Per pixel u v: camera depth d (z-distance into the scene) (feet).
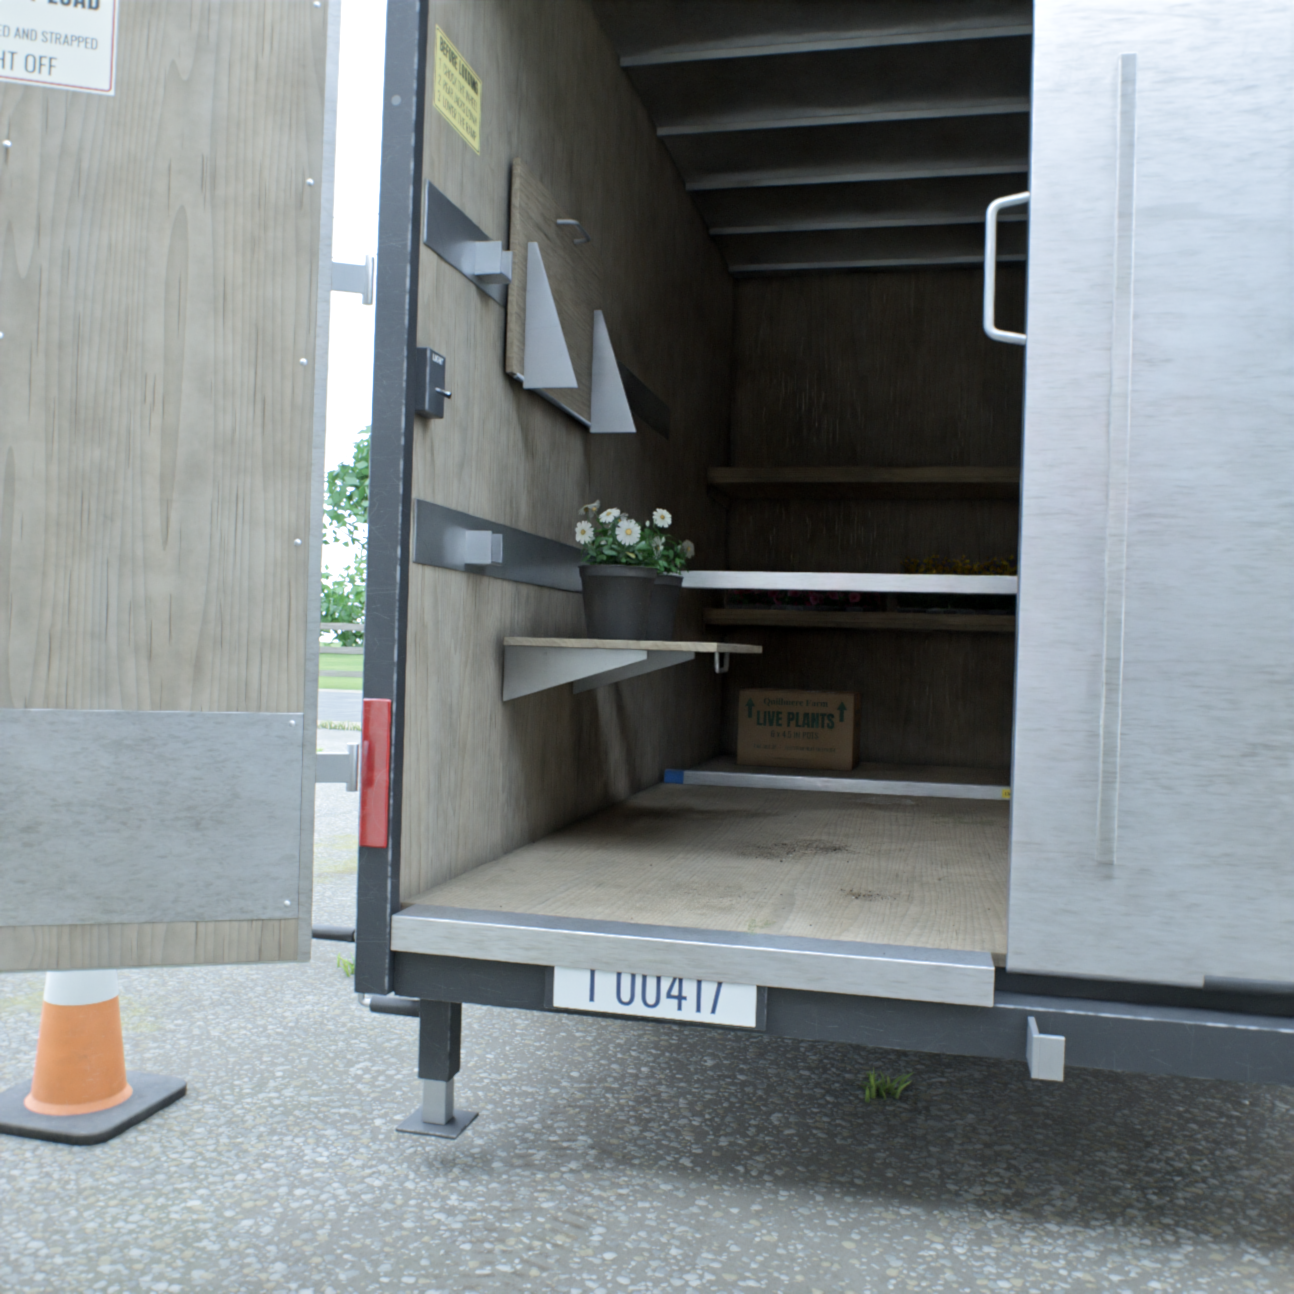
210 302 5.422
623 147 9.901
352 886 12.821
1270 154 5.097
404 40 5.808
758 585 8.962
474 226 6.772
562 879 6.868
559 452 8.482
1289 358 5.078
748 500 15.392
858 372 15.075
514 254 7.266
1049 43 5.309
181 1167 5.894
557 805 8.697
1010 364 14.648
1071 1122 6.837
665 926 5.782
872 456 15.031
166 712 5.387
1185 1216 5.687
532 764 8.117
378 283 5.833
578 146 8.685
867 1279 5.043
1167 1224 5.602
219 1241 5.180
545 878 6.881
